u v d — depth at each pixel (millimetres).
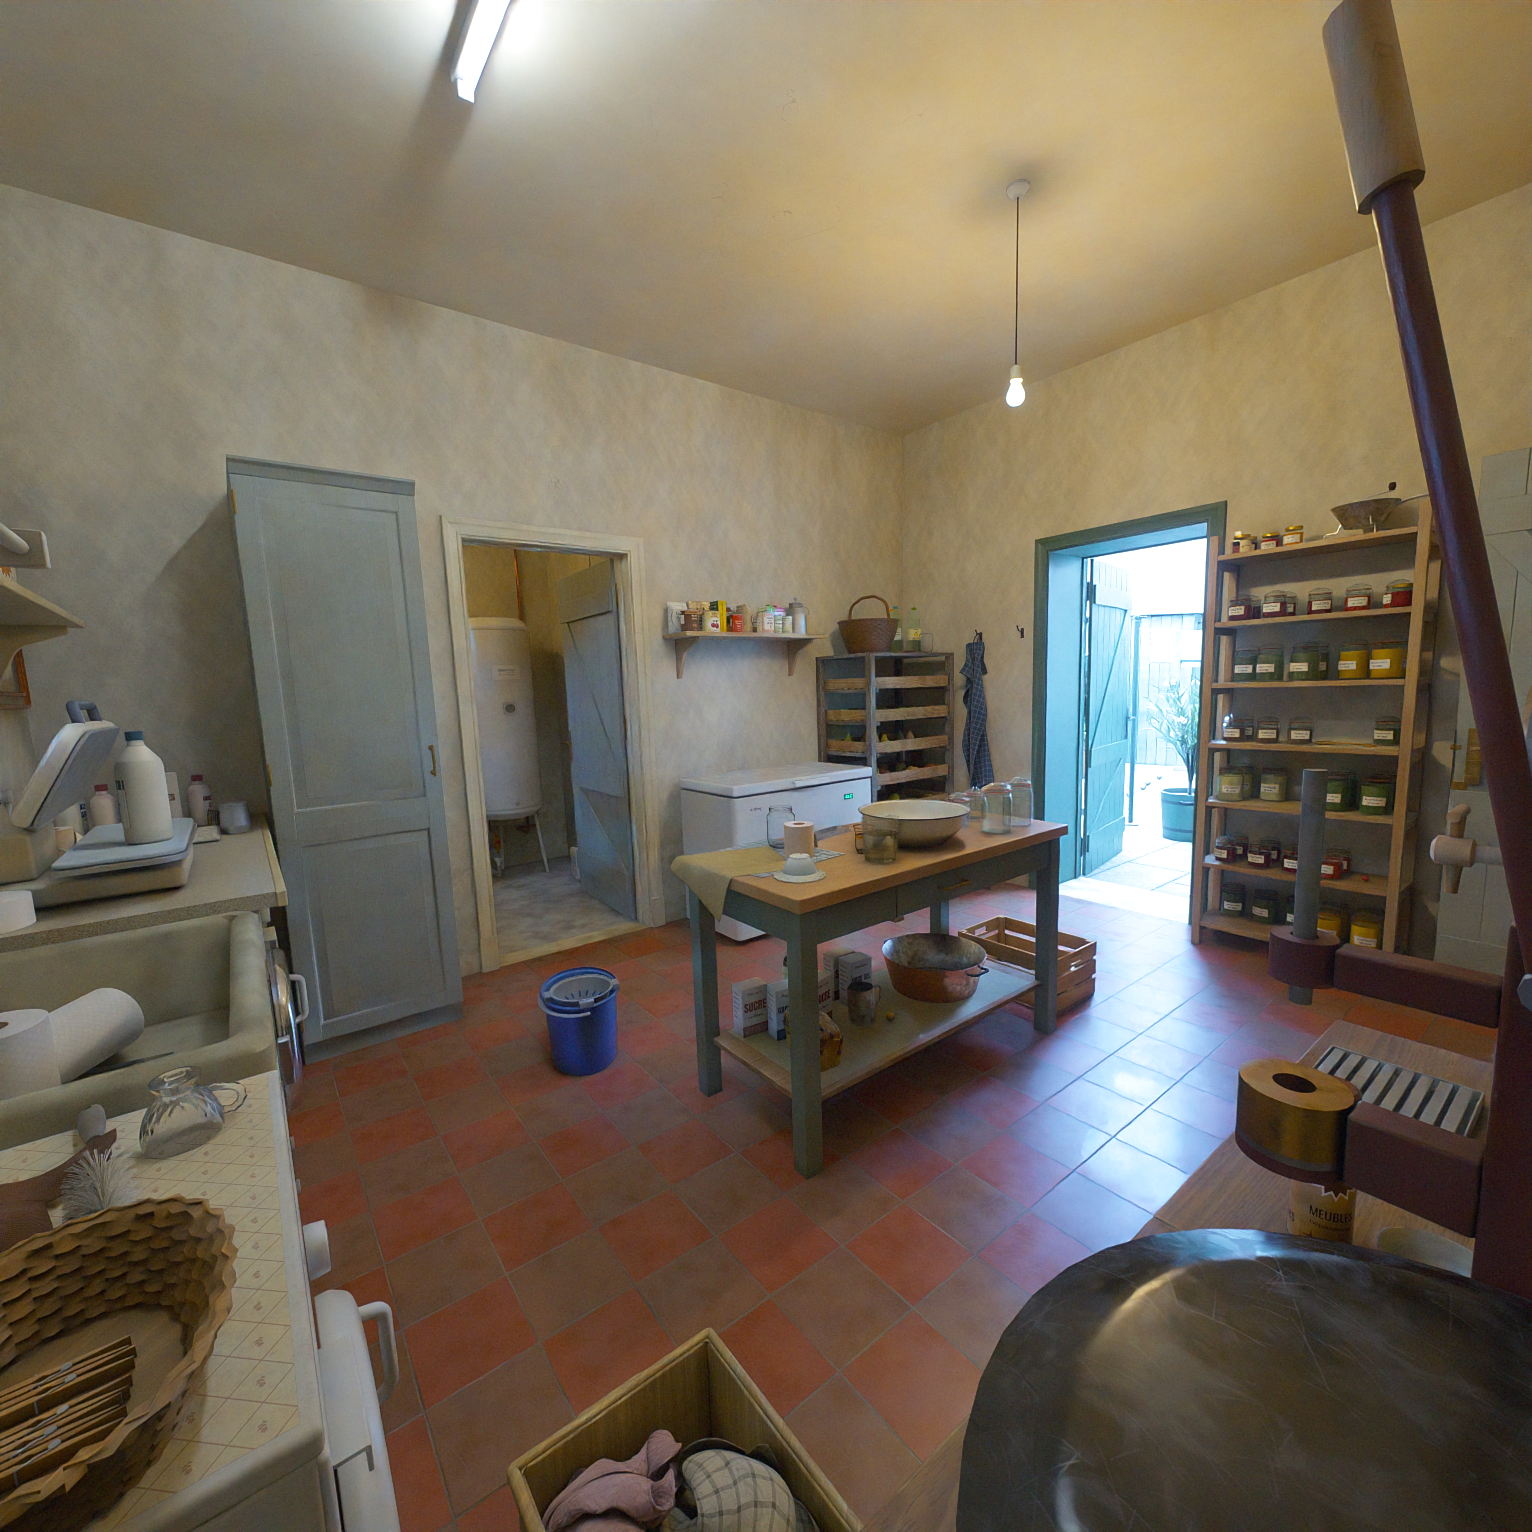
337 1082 2452
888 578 4893
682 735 3974
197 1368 465
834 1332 1441
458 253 2684
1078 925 3731
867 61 1917
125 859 1535
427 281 2857
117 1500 432
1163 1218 920
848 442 4559
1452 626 2785
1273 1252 353
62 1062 1185
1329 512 3052
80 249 2367
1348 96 397
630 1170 1949
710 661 4048
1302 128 2211
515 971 3381
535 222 2523
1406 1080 1168
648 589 3768
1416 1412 267
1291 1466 251
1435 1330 304
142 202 2354
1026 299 3155
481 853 3335
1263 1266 343
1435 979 435
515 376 3260
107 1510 427
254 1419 478
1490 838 2553
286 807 2440
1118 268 2939
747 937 3587
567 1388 1344
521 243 2638
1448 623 2793
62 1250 556
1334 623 3079
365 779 2583
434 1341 1452
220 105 1984
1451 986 429
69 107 1973
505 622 4789
